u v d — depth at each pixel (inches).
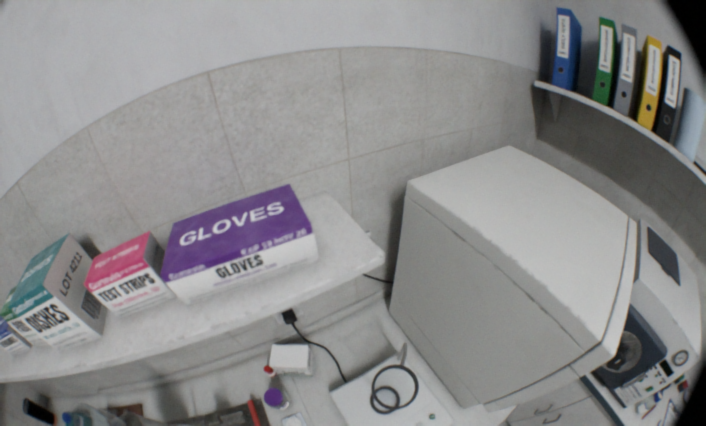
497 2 13.38
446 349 18.51
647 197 12.85
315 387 22.90
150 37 7.23
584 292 7.01
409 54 14.13
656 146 9.13
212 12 8.05
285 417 20.04
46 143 6.25
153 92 8.99
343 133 15.80
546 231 10.81
